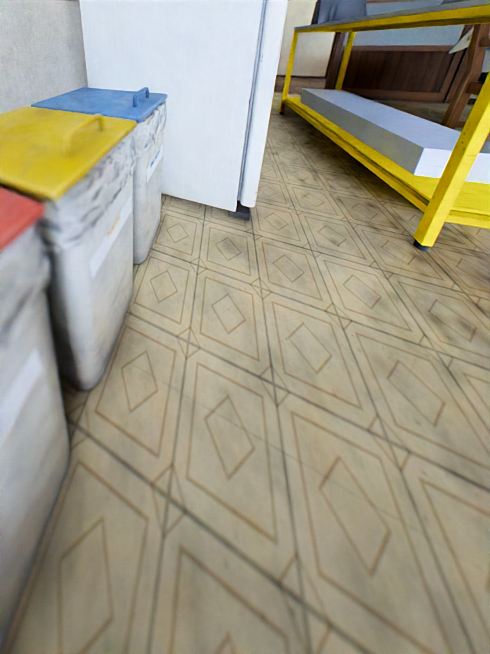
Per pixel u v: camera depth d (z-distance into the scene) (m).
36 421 0.209
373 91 2.013
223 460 0.287
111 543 0.241
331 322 0.426
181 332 0.414
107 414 0.324
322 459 0.287
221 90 0.574
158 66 0.620
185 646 0.199
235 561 0.232
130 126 0.358
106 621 0.208
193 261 0.547
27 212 0.177
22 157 0.262
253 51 0.520
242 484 0.272
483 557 0.232
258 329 0.417
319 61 3.070
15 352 0.174
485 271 0.515
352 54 2.002
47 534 0.245
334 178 0.867
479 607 0.212
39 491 0.227
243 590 0.219
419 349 0.387
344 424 0.313
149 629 0.205
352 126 0.926
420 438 0.301
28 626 0.207
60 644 0.200
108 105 0.474
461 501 0.260
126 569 0.229
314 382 0.352
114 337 0.392
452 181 0.503
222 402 0.333
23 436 0.194
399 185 0.635
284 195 0.776
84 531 0.247
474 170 0.608
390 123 0.809
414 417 0.318
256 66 0.537
